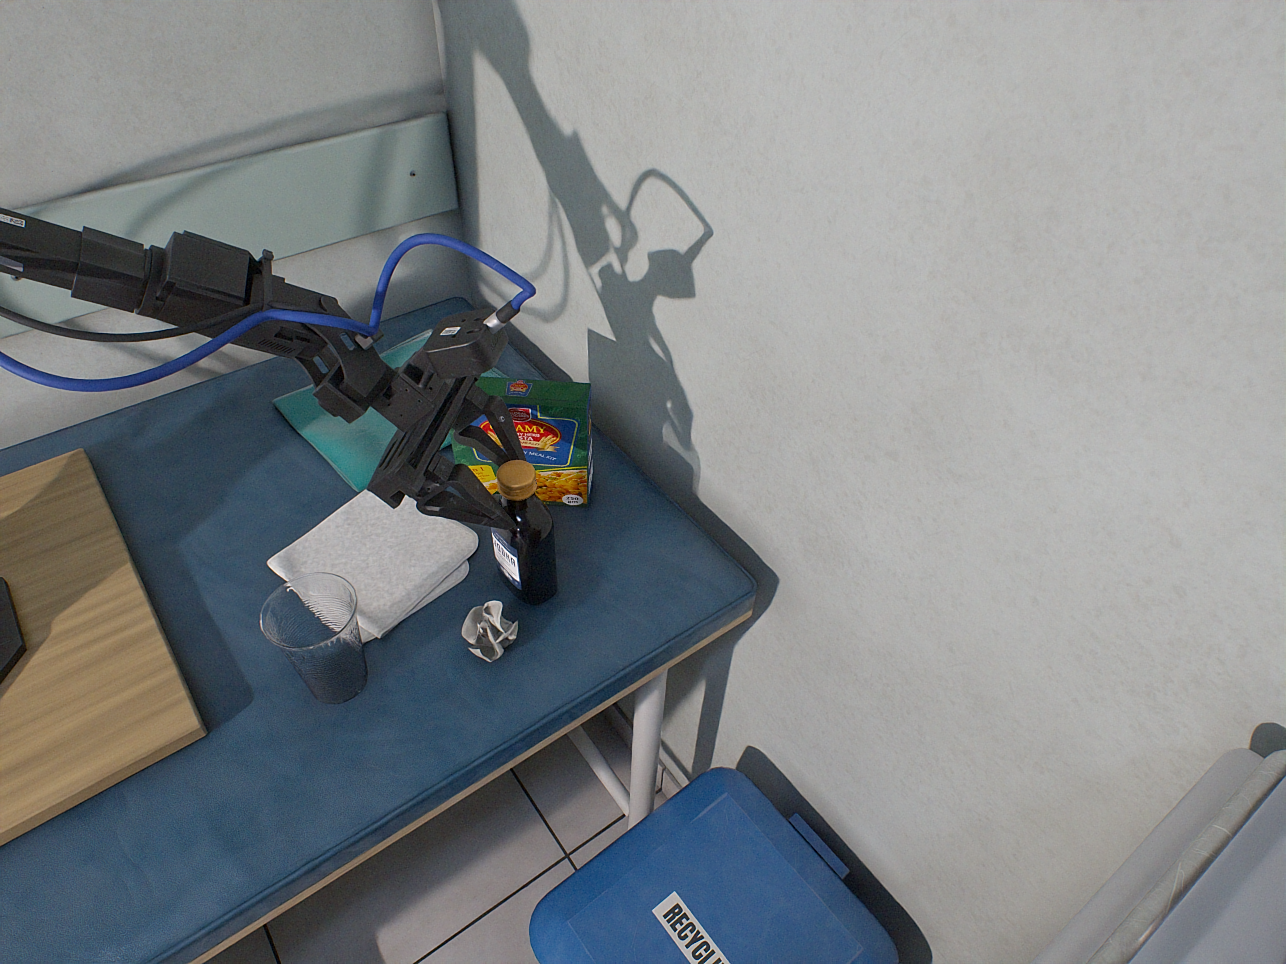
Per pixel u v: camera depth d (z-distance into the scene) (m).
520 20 0.765
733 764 1.069
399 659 0.692
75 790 0.589
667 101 0.641
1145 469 0.443
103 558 0.739
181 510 0.804
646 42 0.633
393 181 0.973
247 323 0.515
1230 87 0.344
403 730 0.647
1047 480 0.497
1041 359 0.467
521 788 1.333
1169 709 0.492
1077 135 0.401
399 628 0.714
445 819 1.294
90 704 0.637
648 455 0.911
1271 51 0.328
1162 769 0.514
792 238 0.590
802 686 0.840
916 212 0.495
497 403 0.671
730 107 0.588
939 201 0.479
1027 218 0.440
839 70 0.499
